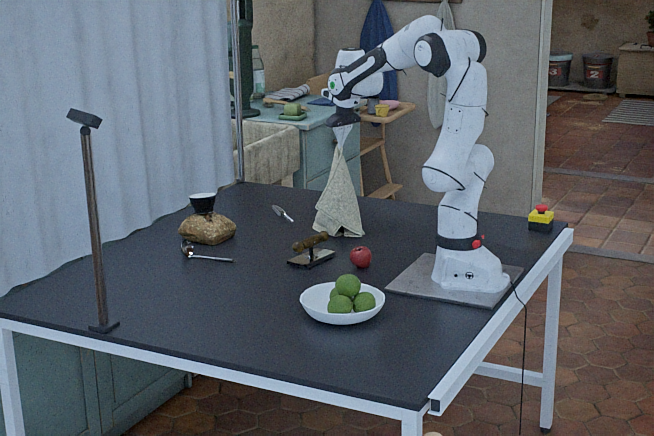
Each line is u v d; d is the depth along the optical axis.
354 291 2.616
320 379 2.327
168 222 3.455
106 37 3.125
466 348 2.476
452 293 2.774
